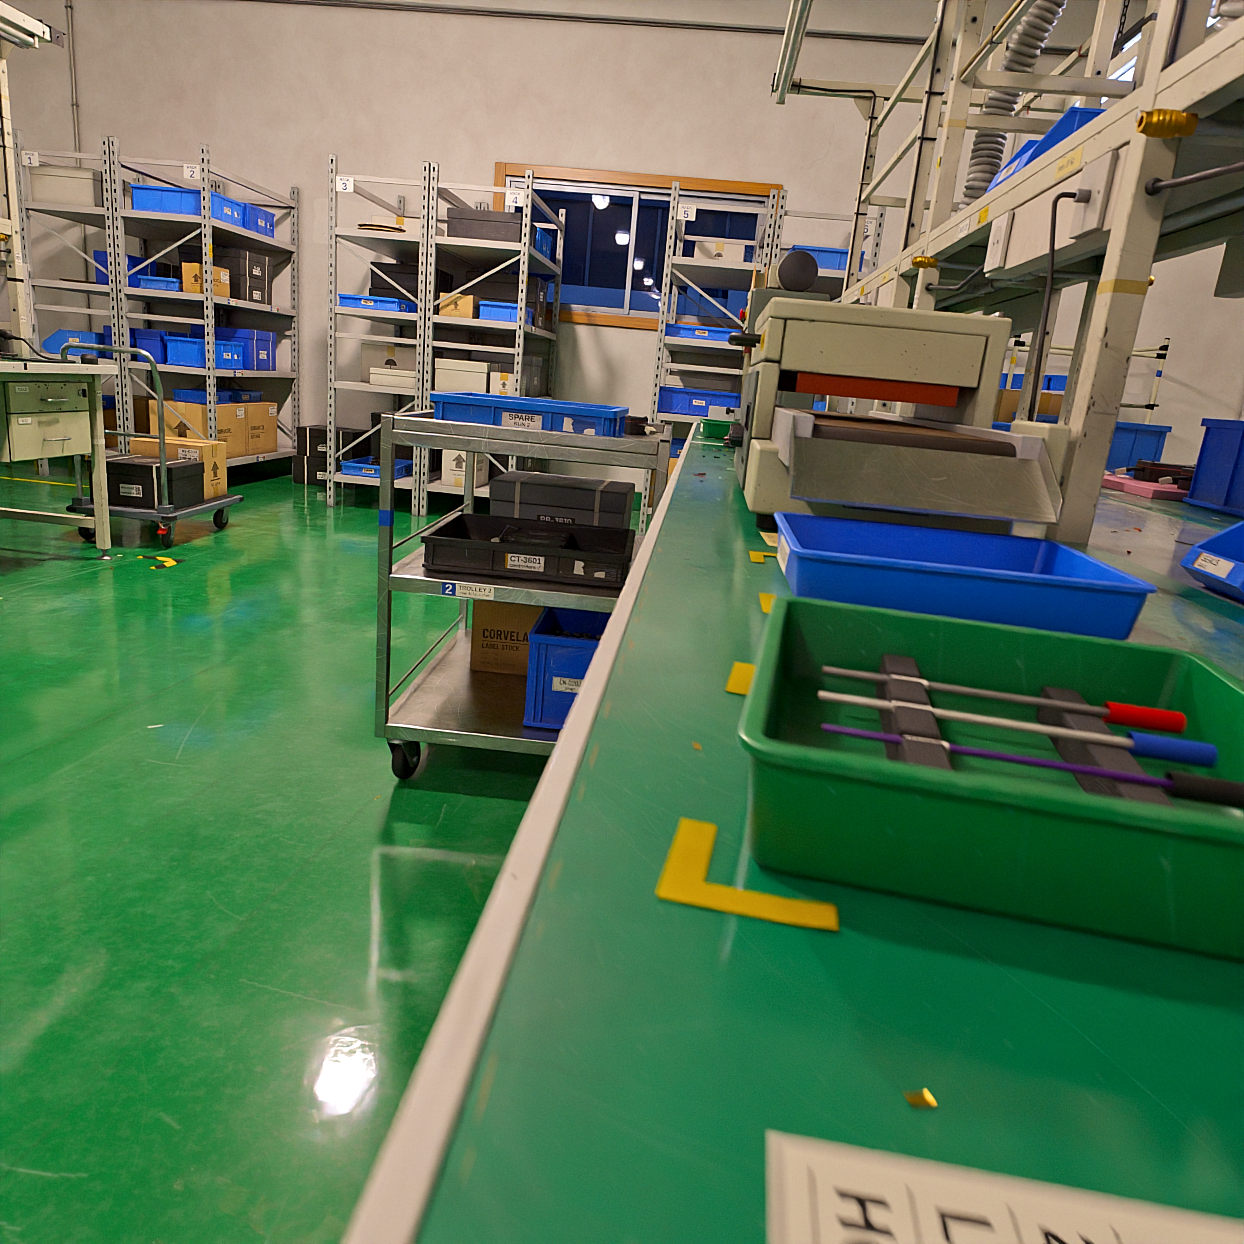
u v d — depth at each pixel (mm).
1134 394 5521
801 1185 168
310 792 1979
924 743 325
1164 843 245
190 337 5818
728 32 5786
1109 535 1200
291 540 4517
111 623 2986
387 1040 1284
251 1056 1233
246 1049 1244
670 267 5038
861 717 410
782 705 411
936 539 781
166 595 3365
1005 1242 160
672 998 218
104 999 1312
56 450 3433
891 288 2334
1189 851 244
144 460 4198
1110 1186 176
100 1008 1294
